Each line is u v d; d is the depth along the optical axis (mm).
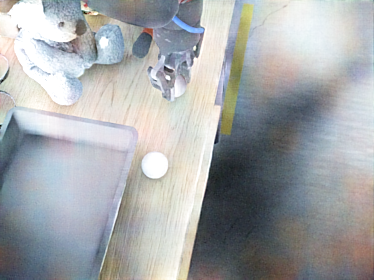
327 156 2086
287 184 2037
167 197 1065
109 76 1192
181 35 1009
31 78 1192
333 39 2329
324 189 2026
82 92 1174
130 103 1161
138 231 1036
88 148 1111
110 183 1076
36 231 1035
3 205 1059
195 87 1176
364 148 2099
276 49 2310
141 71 1196
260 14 2394
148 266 1006
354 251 1922
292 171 2060
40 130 1124
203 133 1127
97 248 1019
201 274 1892
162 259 1011
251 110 2180
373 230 1955
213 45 1225
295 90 2219
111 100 1164
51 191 1070
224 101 2199
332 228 1960
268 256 1917
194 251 1929
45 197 1065
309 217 1979
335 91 2214
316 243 1936
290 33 2346
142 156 1105
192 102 1160
